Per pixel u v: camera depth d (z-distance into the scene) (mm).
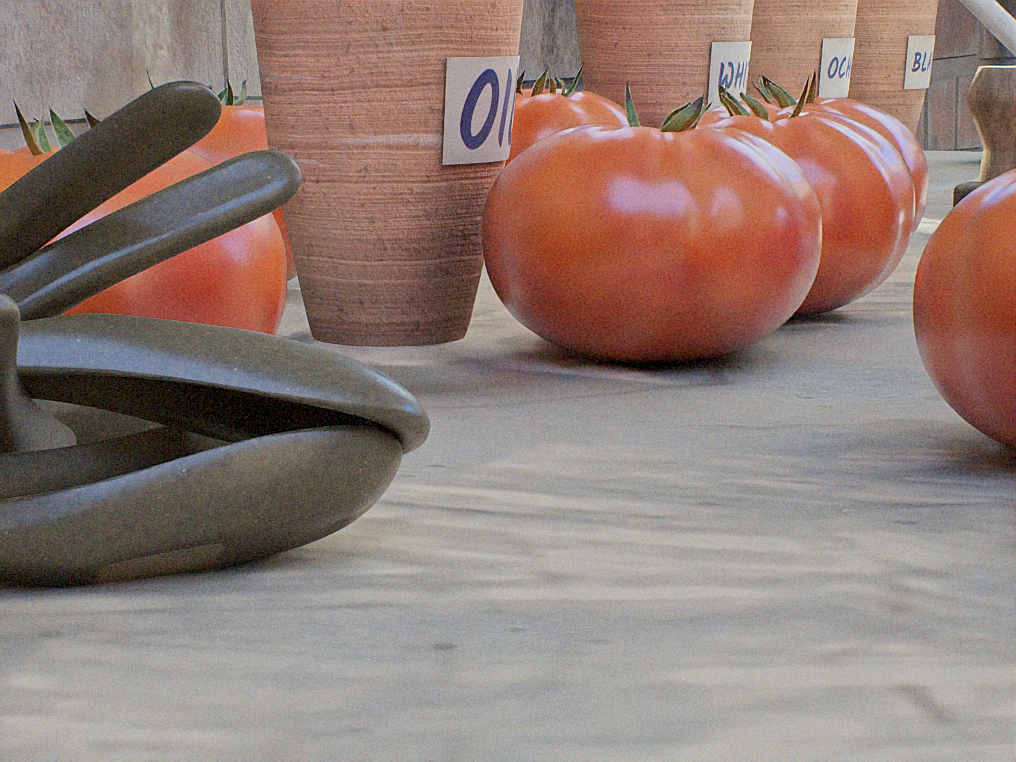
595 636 346
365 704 312
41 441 391
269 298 510
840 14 1116
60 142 528
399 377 593
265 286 508
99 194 384
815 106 781
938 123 2205
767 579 378
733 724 301
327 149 627
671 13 961
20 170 495
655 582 376
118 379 389
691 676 322
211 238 394
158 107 371
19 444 379
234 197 394
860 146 680
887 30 1253
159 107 371
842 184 670
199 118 374
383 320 640
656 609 359
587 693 317
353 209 631
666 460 482
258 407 396
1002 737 295
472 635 346
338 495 381
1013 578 381
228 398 395
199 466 371
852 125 691
